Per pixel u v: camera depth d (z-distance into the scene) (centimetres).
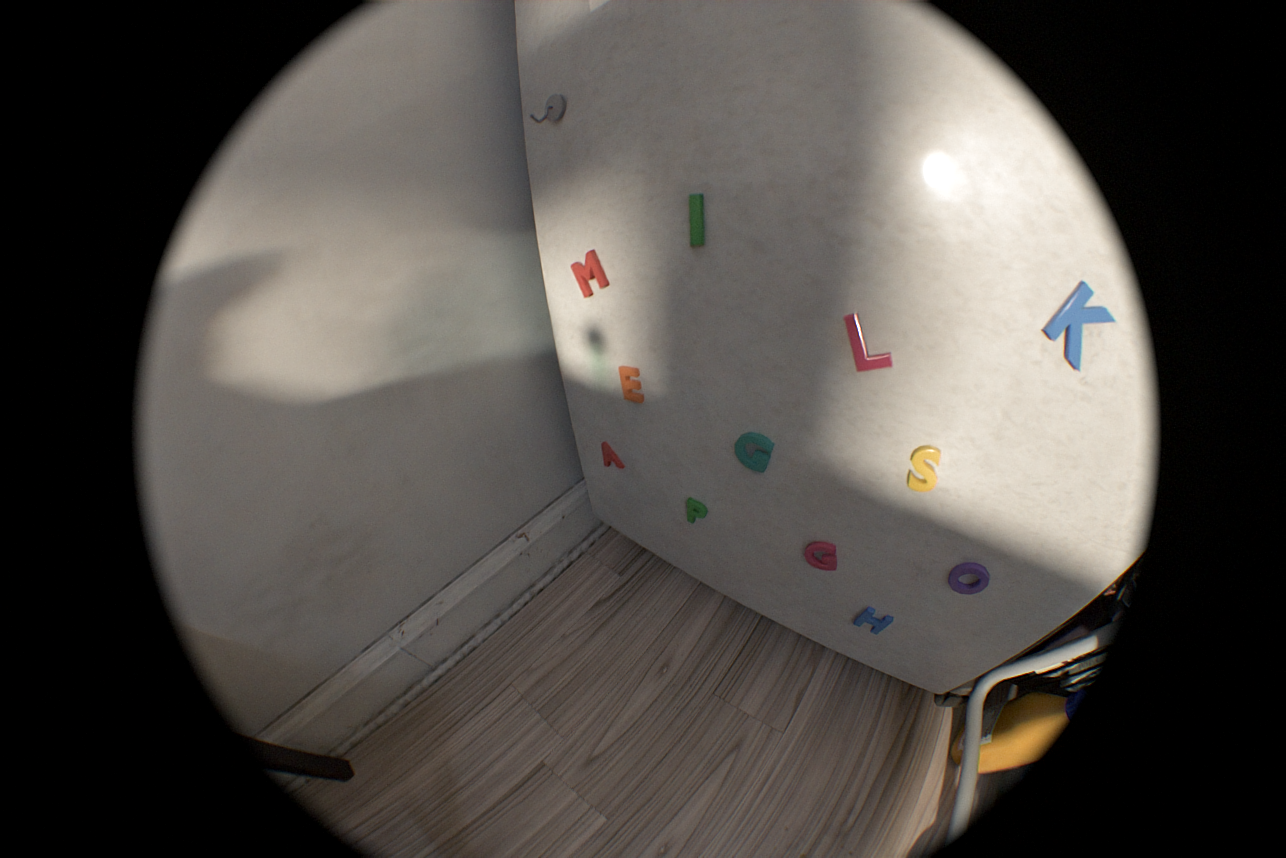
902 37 7.6
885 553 28.1
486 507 52.3
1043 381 12.7
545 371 53.6
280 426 23.5
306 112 13.0
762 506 36.5
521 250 41.8
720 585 51.3
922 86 9.2
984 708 29.9
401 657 41.3
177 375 12.1
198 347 13.6
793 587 39.9
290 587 26.2
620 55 18.3
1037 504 15.3
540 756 37.9
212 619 15.8
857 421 24.6
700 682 48.8
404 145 23.3
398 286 30.6
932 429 20.3
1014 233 10.5
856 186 15.9
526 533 60.1
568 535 70.0
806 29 10.6
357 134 18.7
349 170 20.2
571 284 38.0
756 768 34.9
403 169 24.8
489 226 36.5
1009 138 7.5
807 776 32.0
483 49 22.4
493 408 47.8
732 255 24.5
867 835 20.5
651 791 33.4
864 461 25.7
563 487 66.7
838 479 28.3
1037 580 16.4
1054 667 22.3
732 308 27.1
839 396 24.7
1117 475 9.2
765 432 31.4
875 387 22.3
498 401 48.2
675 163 22.6
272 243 17.1
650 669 51.5
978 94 7.2
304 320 23.0
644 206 26.6
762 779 33.1
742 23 12.3
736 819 28.2
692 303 29.3
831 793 28.5
